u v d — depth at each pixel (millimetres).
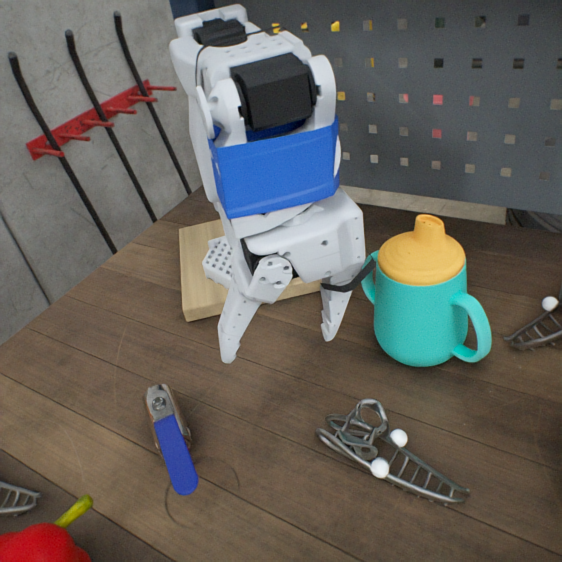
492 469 354
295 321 503
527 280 494
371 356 452
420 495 341
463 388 410
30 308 1808
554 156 534
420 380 423
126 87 1953
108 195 1988
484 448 367
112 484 394
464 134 569
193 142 419
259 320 512
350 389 428
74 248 1909
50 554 285
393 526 336
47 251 1817
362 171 666
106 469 406
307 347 473
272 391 439
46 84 1685
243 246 297
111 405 457
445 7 506
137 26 1937
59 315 573
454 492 346
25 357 527
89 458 417
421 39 535
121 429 434
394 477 347
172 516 366
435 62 3363
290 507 357
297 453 389
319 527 343
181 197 2332
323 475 372
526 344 419
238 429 415
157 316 543
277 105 244
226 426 419
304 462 382
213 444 408
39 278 1822
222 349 325
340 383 434
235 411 429
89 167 1890
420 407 403
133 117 2011
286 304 524
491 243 547
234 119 240
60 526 305
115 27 1848
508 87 518
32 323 570
